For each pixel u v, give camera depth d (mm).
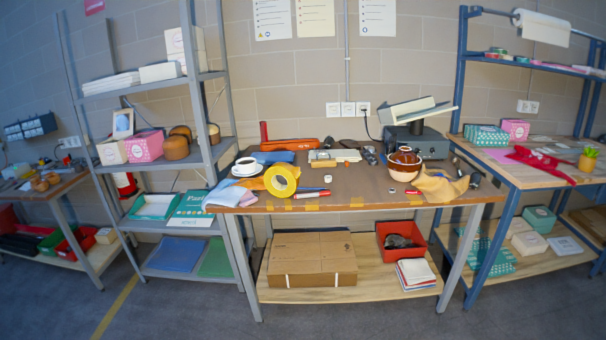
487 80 1350
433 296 1402
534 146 1222
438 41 1276
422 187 949
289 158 1263
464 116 1460
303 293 1316
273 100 1467
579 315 1005
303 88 1432
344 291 1312
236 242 1045
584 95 1262
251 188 972
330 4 1219
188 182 1723
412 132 1243
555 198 1630
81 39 1265
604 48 1021
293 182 908
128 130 1303
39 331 1049
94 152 1636
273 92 1446
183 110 1498
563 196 1654
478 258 1387
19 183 1245
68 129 1552
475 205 956
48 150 1635
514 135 1289
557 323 1017
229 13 1248
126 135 1303
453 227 1732
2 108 1452
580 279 1233
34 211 1956
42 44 1250
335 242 1521
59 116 1504
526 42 1216
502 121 1456
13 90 1388
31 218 2008
